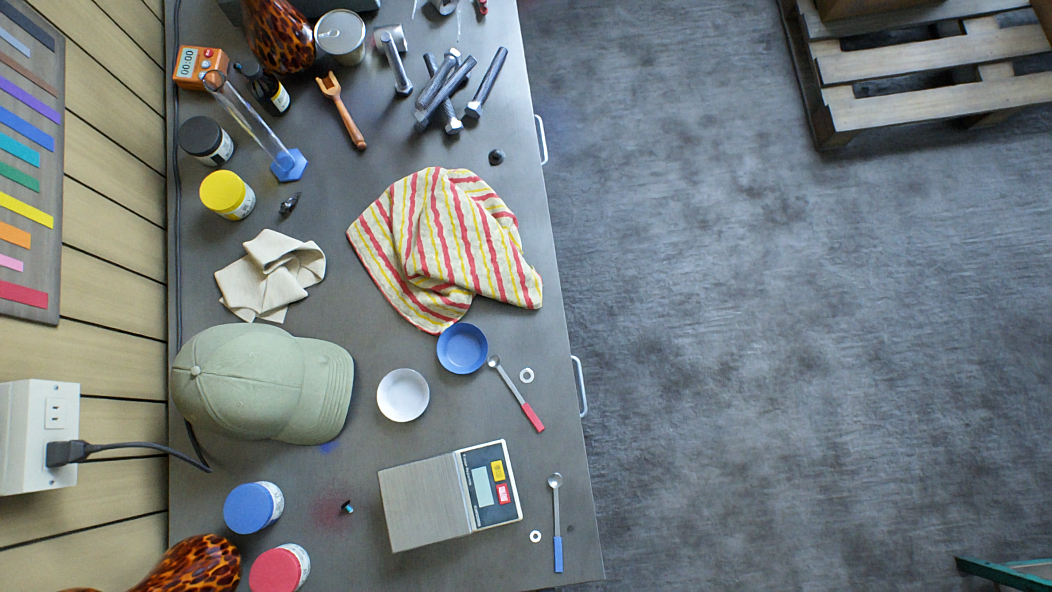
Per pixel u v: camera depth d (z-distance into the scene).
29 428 0.627
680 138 1.920
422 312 0.919
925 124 1.919
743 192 1.877
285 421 0.856
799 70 1.950
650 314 1.797
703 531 1.662
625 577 1.639
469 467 0.859
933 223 1.847
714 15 2.017
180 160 0.999
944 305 1.791
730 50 1.987
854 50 1.981
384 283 0.943
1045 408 1.724
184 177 0.992
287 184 0.987
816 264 1.824
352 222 0.971
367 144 1.001
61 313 0.747
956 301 1.794
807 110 1.921
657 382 1.753
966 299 1.795
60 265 0.749
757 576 1.635
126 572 0.804
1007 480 1.682
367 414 0.904
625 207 1.871
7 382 0.659
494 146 0.997
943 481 1.683
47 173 0.750
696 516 1.671
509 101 1.015
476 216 0.915
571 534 0.864
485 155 0.994
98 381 0.796
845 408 1.730
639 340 1.780
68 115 0.810
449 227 0.908
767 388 1.745
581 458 0.887
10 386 0.635
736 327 1.785
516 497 0.850
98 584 0.753
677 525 1.666
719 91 1.955
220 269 0.957
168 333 0.936
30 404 0.632
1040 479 1.682
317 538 0.867
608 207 1.872
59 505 0.707
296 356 0.862
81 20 0.867
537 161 0.990
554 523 0.867
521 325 0.931
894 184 1.877
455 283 0.900
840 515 1.667
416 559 0.859
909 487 1.681
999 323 1.778
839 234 1.844
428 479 0.839
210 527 0.872
